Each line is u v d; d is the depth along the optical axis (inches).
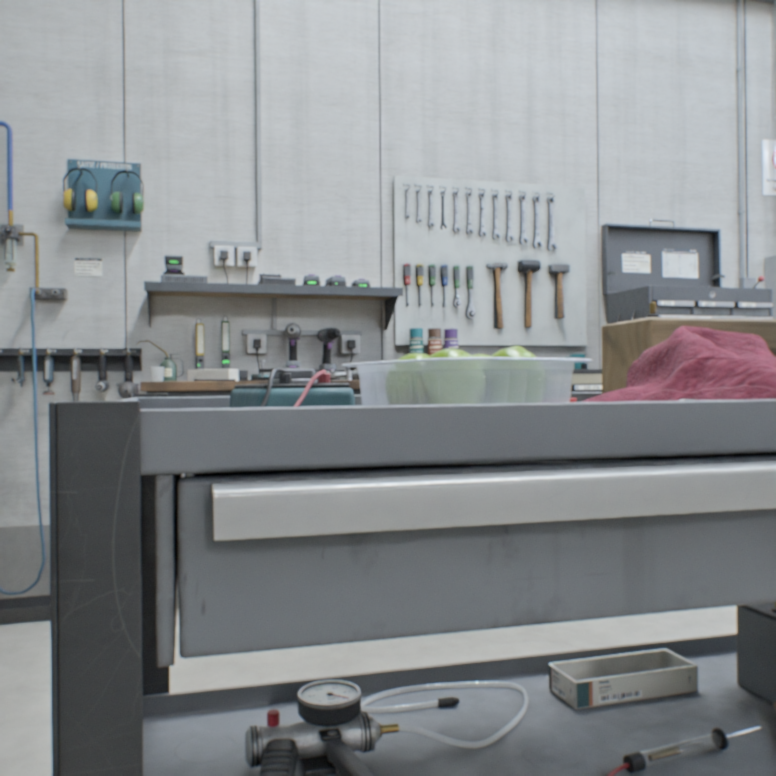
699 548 16.60
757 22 164.16
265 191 137.38
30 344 127.40
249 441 14.09
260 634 14.20
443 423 15.05
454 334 140.92
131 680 13.44
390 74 143.39
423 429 14.94
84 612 13.25
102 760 13.31
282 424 14.25
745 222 163.16
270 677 90.73
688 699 33.70
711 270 159.72
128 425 13.44
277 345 137.80
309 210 139.38
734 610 115.75
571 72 152.91
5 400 126.39
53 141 128.44
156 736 30.59
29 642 104.11
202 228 134.56
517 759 28.44
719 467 15.86
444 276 143.25
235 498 13.06
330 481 14.12
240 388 30.25
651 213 157.38
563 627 108.40
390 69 143.39
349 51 141.41
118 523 13.39
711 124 161.13
